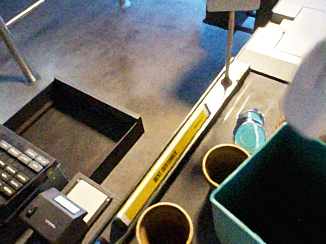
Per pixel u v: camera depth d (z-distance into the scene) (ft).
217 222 1.681
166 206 2.168
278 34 3.640
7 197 2.248
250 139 2.383
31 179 2.346
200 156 2.740
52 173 2.474
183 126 2.907
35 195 2.416
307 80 0.678
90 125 3.749
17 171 2.370
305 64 0.662
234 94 3.139
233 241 1.679
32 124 3.819
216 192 1.540
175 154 2.660
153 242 2.259
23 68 7.363
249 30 6.622
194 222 2.393
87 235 2.403
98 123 3.757
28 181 2.325
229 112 3.007
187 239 2.077
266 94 3.103
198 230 2.354
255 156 1.672
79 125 3.763
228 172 2.574
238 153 2.401
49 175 2.453
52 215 2.216
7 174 2.353
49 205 2.264
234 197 1.807
